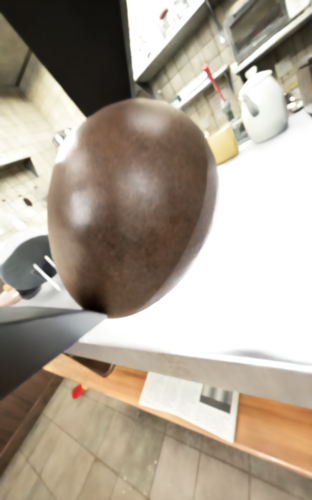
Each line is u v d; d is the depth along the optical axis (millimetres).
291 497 577
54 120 2075
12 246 269
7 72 1742
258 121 290
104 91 66
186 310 112
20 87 1970
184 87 1500
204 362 87
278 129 291
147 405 396
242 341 80
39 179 1895
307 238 103
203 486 695
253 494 620
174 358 98
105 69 60
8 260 268
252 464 671
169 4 1250
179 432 864
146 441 910
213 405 325
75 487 928
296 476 601
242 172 248
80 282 51
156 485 770
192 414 332
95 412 1192
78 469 985
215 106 1505
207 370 92
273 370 68
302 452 243
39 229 295
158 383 413
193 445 801
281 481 609
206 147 52
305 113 297
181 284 134
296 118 304
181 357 93
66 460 1058
